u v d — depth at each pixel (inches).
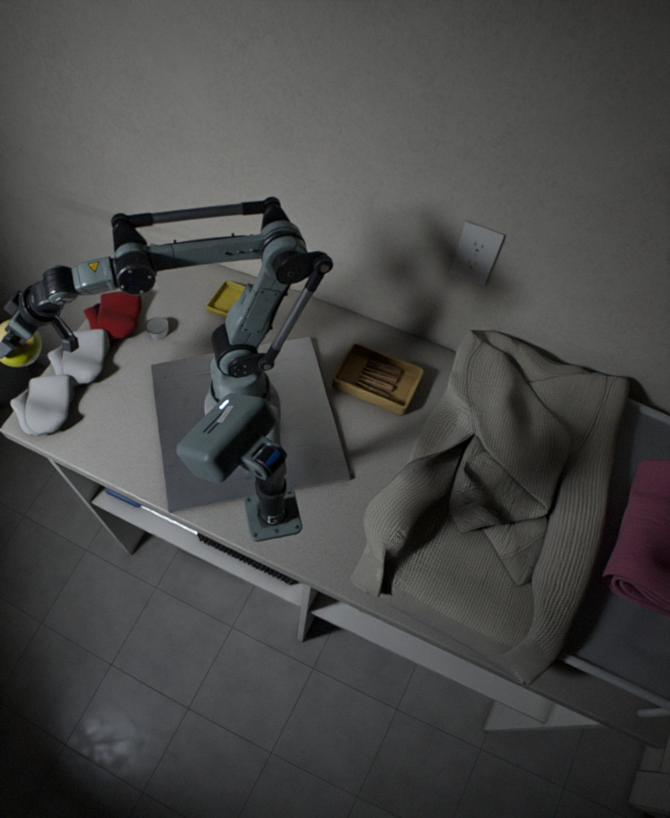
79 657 70.69
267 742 66.33
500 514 32.98
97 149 41.96
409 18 24.94
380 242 38.05
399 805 63.08
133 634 71.69
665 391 36.47
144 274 25.80
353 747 65.81
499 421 34.53
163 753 66.09
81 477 55.23
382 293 42.38
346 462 40.36
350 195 35.66
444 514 34.03
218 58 30.99
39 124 42.20
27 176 48.71
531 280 34.61
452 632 32.33
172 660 70.34
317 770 64.94
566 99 24.77
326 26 26.88
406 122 29.42
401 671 69.04
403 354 43.87
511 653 30.04
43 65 36.98
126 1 30.45
